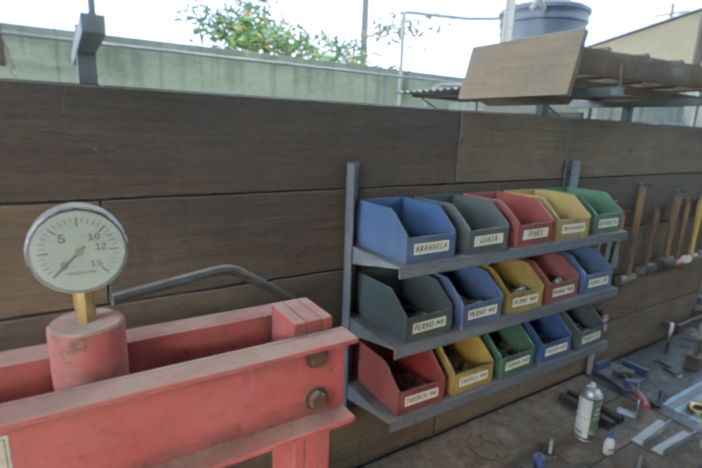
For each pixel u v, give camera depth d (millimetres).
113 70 2934
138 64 3000
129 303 906
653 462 1403
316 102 1024
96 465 555
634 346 2113
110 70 2926
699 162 2061
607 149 1659
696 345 1958
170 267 933
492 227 1175
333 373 717
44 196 794
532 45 1322
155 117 859
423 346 1047
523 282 1318
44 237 509
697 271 2304
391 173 1174
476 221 1217
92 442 547
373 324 1123
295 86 3595
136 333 667
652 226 1902
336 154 1079
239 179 969
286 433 665
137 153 856
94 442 548
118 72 2951
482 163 1339
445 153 1256
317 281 1126
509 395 1667
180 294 959
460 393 1175
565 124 1502
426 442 1455
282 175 1018
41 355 596
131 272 896
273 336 750
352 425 1291
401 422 1063
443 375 1130
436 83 4316
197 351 697
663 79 1436
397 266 969
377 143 1132
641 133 1756
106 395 516
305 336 677
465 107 4280
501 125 1347
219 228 969
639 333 2112
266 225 1024
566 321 1446
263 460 1156
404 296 1236
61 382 540
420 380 1192
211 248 969
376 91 3991
